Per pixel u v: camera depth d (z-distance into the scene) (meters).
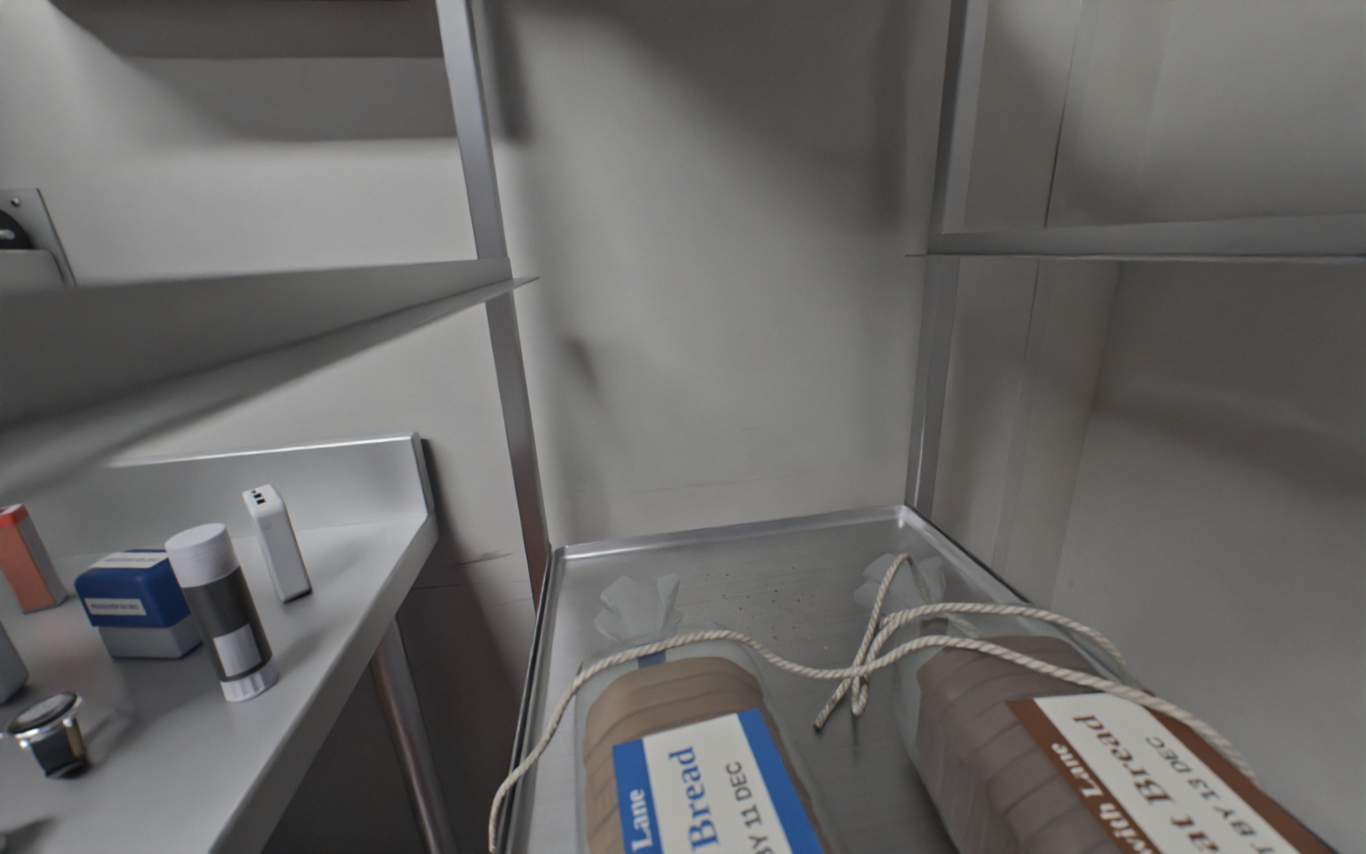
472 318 0.555
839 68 0.536
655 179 0.541
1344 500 0.469
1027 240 0.419
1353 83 0.440
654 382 0.606
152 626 0.373
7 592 0.480
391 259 0.526
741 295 0.591
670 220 0.555
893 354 0.641
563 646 0.450
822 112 0.546
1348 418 0.462
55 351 0.081
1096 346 0.682
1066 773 0.215
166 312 0.102
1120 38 0.569
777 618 0.470
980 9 0.467
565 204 0.535
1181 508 0.607
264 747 0.310
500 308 0.482
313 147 0.488
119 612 0.370
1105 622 0.719
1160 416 0.621
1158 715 0.239
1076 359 0.683
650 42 0.504
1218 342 0.555
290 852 0.730
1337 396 0.468
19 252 0.450
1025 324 0.657
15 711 0.346
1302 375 0.490
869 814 0.306
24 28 0.433
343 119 0.485
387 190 0.507
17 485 0.053
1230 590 0.565
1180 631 0.621
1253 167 0.512
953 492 0.717
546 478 0.621
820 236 0.584
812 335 0.618
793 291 0.599
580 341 0.579
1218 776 0.211
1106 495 0.700
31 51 0.438
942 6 0.533
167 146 0.471
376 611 0.440
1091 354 0.685
